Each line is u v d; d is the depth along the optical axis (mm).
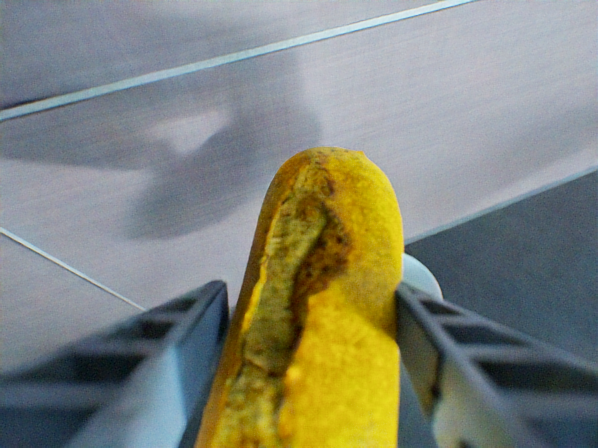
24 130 112
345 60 138
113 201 152
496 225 358
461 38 153
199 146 146
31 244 155
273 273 87
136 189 152
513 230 351
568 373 52
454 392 52
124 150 133
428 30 142
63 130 117
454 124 209
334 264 80
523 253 332
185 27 105
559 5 160
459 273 324
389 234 92
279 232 92
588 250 328
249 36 115
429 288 242
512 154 280
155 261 205
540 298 300
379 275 83
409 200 276
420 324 67
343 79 146
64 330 232
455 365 52
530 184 364
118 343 58
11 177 124
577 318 285
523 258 328
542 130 265
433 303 77
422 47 148
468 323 66
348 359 73
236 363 76
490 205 370
